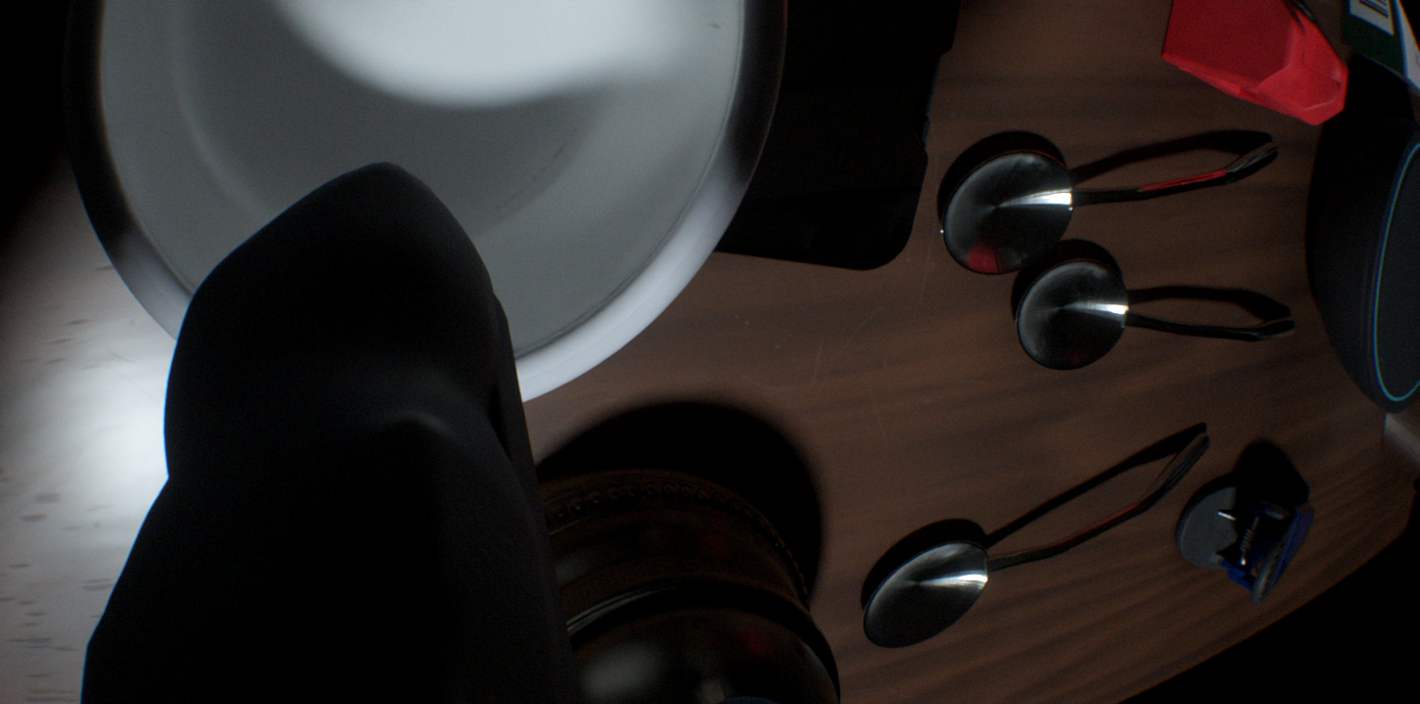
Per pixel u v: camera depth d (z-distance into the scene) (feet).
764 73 0.452
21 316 0.584
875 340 0.829
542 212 0.597
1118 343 0.932
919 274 0.823
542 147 0.609
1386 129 0.861
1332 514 1.218
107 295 0.607
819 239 0.736
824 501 0.865
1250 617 1.204
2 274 0.568
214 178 0.529
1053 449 0.944
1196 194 0.910
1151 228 0.901
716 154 0.464
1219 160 0.909
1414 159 0.834
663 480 0.760
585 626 0.652
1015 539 0.966
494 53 0.588
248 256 0.205
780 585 0.726
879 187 0.739
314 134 0.565
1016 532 0.963
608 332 0.468
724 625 0.655
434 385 0.167
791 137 0.702
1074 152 0.840
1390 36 0.833
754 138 0.461
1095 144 0.845
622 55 0.592
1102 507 1.000
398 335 0.178
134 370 0.630
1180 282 0.938
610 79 0.597
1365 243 0.853
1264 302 1.001
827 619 0.912
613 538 0.713
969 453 0.906
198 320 0.197
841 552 0.891
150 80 0.481
